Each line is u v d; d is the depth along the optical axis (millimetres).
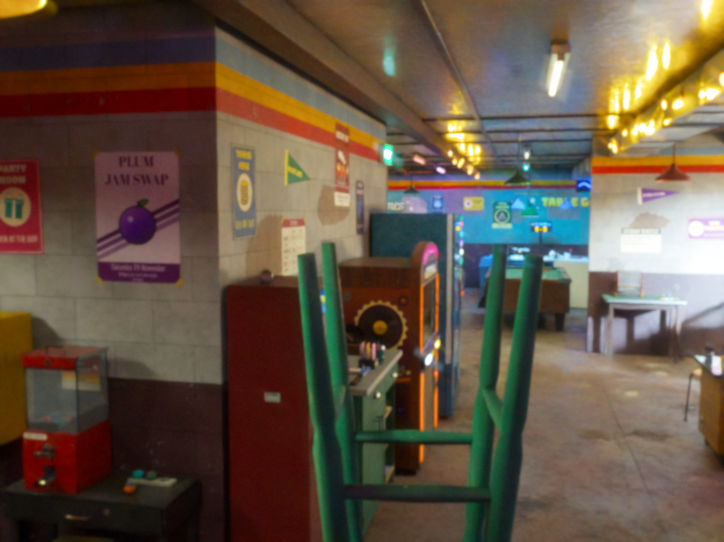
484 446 1121
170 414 3250
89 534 3405
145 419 3282
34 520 3033
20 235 3349
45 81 3252
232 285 3137
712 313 8615
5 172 3339
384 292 4763
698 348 8685
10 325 3197
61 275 3319
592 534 3976
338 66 3957
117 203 3219
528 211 10790
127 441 3313
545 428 5891
